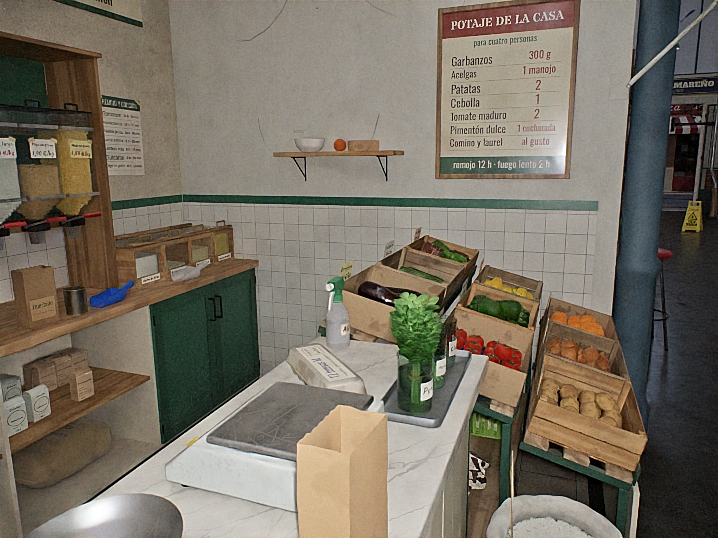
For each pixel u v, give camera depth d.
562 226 2.691
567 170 2.624
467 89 2.732
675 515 2.246
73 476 2.388
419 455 1.034
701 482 2.470
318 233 3.185
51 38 2.554
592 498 2.364
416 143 2.884
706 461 2.639
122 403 2.683
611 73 2.498
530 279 2.735
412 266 2.500
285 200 3.221
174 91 3.371
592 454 1.545
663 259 4.022
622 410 1.837
